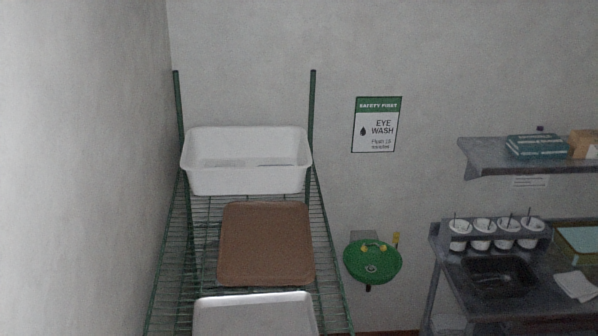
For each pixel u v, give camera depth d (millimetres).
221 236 1669
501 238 2570
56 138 853
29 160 747
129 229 1353
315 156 2470
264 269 1563
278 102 2307
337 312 3040
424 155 2523
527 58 2304
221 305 1424
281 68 2225
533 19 2213
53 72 846
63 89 890
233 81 2236
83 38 1005
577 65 2345
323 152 2463
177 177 2055
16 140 706
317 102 2324
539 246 2706
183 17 2076
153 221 1689
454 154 2536
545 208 2768
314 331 1340
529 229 2598
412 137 2464
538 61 2317
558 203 2758
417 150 2504
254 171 1885
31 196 751
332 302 2993
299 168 1874
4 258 665
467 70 2309
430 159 2538
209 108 2292
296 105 2322
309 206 2621
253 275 1539
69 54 924
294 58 2207
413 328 3173
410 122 2420
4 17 678
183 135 2227
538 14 2203
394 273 2436
